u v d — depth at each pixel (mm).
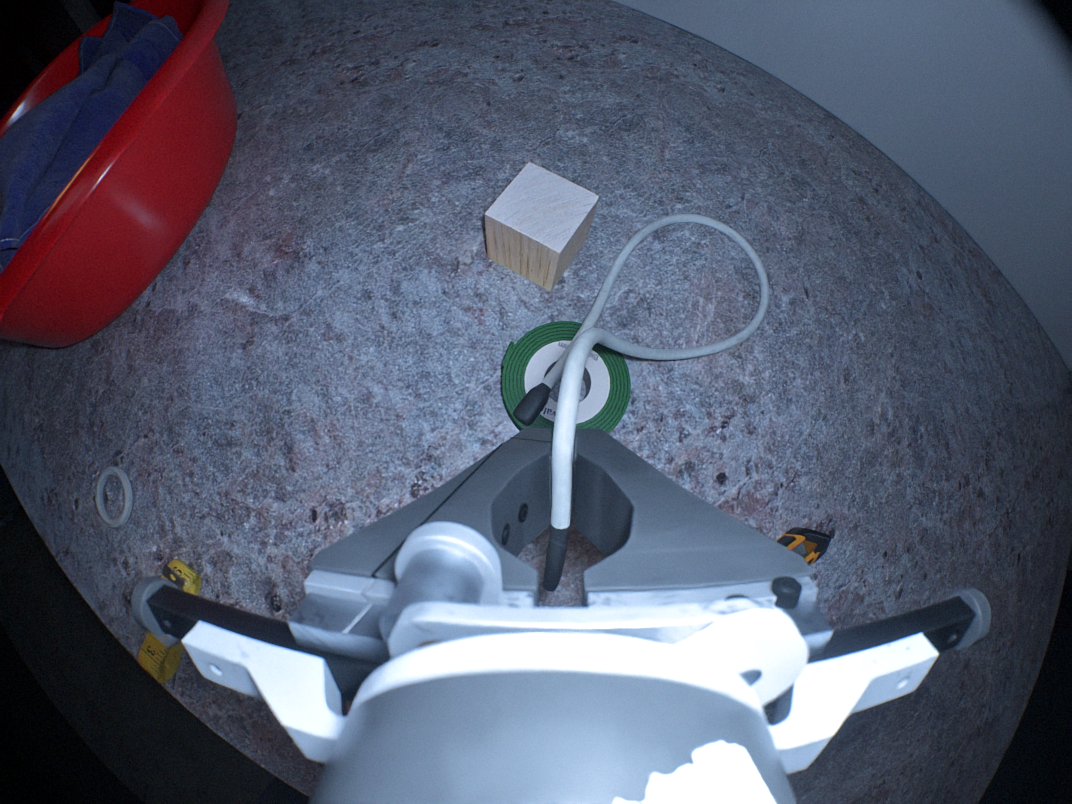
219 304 253
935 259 330
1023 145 208
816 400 277
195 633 53
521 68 321
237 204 271
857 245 315
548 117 308
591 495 116
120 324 242
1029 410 312
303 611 58
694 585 63
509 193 231
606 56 335
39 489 203
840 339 291
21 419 211
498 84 314
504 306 270
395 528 80
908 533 264
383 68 311
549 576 152
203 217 266
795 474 265
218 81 213
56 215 117
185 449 231
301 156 284
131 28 183
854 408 280
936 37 195
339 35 322
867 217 326
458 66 316
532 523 119
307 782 191
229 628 57
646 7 355
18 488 198
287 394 246
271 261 263
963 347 311
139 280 224
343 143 289
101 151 125
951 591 257
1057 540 283
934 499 272
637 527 81
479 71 316
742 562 68
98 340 237
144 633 198
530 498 116
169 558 214
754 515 256
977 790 204
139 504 218
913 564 259
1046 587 268
